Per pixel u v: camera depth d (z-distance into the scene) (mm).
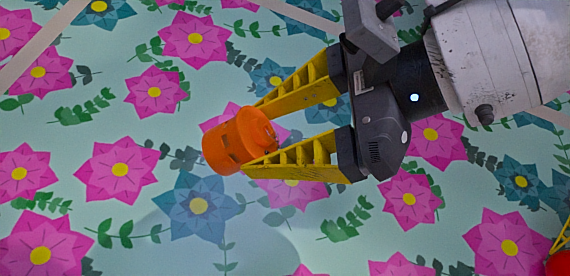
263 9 809
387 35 332
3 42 704
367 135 354
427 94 358
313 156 404
